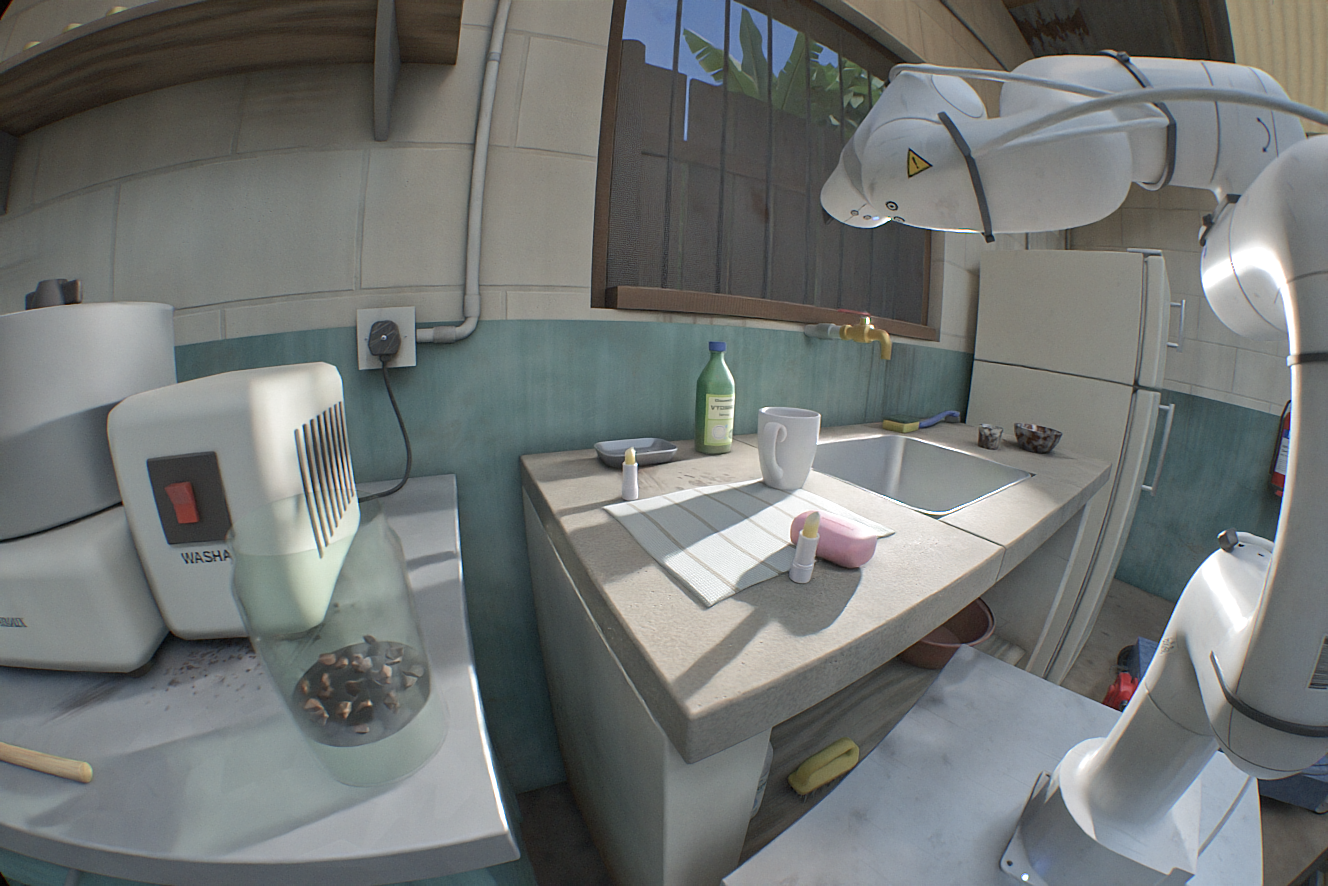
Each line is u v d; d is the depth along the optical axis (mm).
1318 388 53
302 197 434
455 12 358
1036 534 484
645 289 738
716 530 460
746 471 670
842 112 924
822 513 430
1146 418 810
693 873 340
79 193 192
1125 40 954
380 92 402
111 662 114
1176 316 1385
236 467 189
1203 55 691
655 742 273
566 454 719
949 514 517
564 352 704
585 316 708
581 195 650
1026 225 197
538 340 678
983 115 204
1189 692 136
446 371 616
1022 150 159
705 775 290
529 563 747
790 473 573
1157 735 146
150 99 223
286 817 116
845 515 507
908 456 975
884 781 306
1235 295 110
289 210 429
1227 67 70
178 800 88
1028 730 329
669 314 783
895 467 1003
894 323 1089
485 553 711
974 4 1057
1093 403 947
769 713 254
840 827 266
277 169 398
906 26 903
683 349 812
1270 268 71
